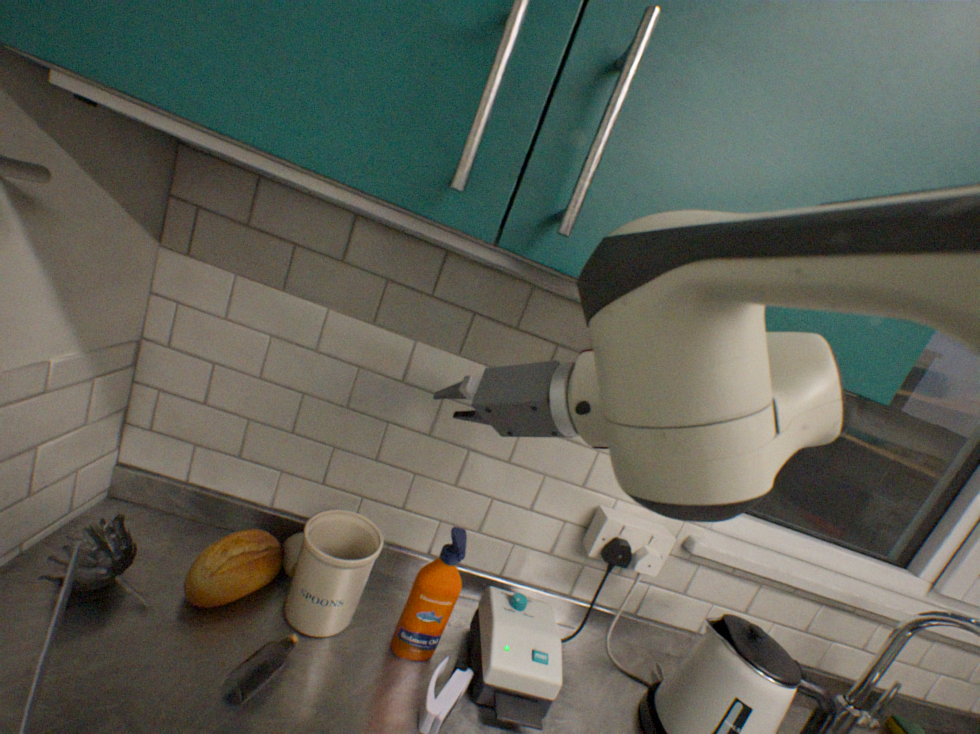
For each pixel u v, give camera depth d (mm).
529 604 732
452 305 711
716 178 385
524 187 378
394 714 583
